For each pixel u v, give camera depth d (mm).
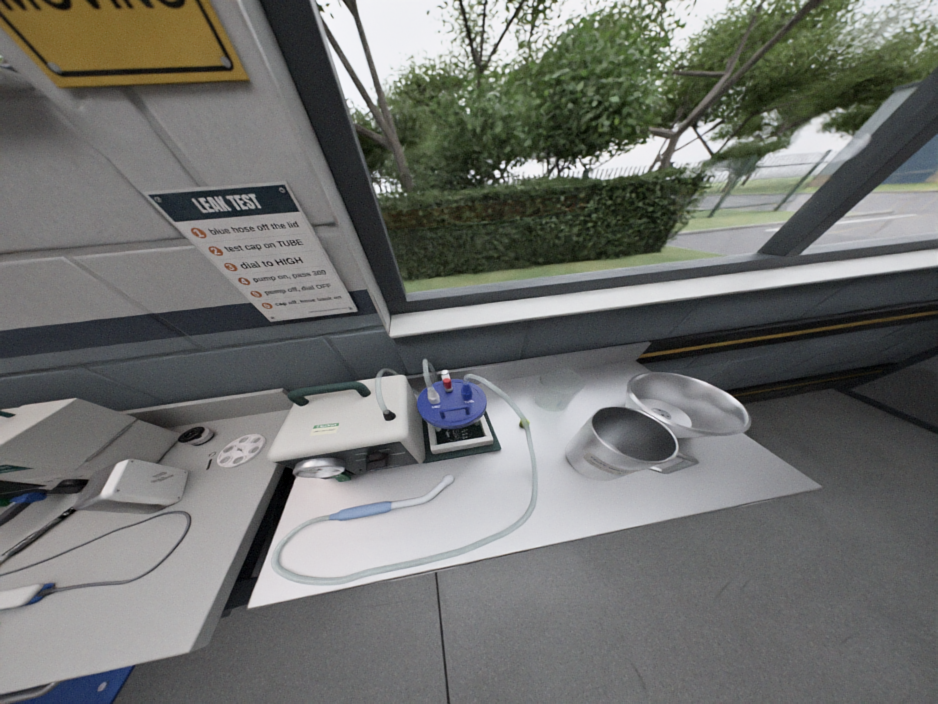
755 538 870
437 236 3869
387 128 4380
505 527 359
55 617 310
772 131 25630
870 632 678
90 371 439
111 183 248
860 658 644
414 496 405
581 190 3591
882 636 671
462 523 367
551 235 4154
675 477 402
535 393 591
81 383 456
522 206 3700
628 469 323
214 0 180
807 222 559
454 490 409
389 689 655
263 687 672
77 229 274
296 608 801
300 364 512
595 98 3235
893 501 935
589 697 623
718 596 756
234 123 229
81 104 207
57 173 237
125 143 228
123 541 379
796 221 574
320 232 318
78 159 232
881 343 966
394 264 456
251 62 204
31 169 232
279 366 507
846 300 662
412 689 652
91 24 177
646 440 364
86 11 173
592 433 332
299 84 269
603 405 543
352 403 390
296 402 381
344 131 304
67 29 177
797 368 1040
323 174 295
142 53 190
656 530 910
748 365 923
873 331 860
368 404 386
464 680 658
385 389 414
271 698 656
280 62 241
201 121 225
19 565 361
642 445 373
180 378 488
